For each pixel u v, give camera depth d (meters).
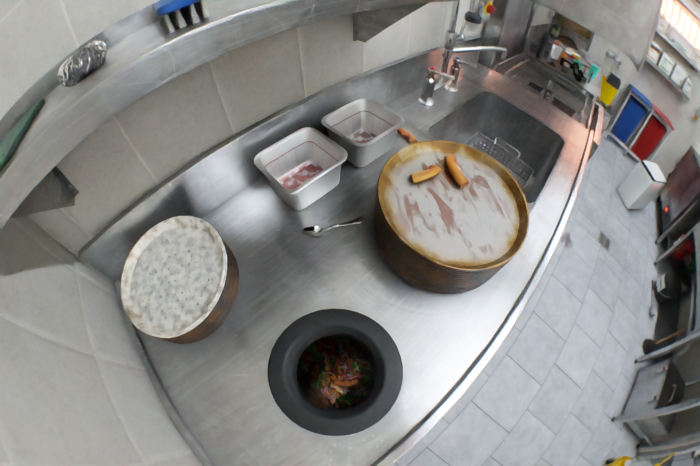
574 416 0.869
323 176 0.590
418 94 0.917
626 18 0.394
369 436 0.365
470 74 1.040
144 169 0.460
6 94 0.141
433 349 0.450
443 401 0.384
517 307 0.467
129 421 0.256
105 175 0.394
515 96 0.950
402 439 0.358
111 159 0.388
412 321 0.484
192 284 0.456
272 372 0.412
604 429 0.733
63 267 0.340
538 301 1.322
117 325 0.432
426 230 0.463
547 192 0.651
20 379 0.101
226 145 0.559
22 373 0.111
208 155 0.542
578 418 0.852
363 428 0.356
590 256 1.446
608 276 1.337
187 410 0.378
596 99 1.088
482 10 0.786
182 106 0.443
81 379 0.222
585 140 0.806
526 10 1.020
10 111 0.162
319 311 0.476
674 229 1.193
